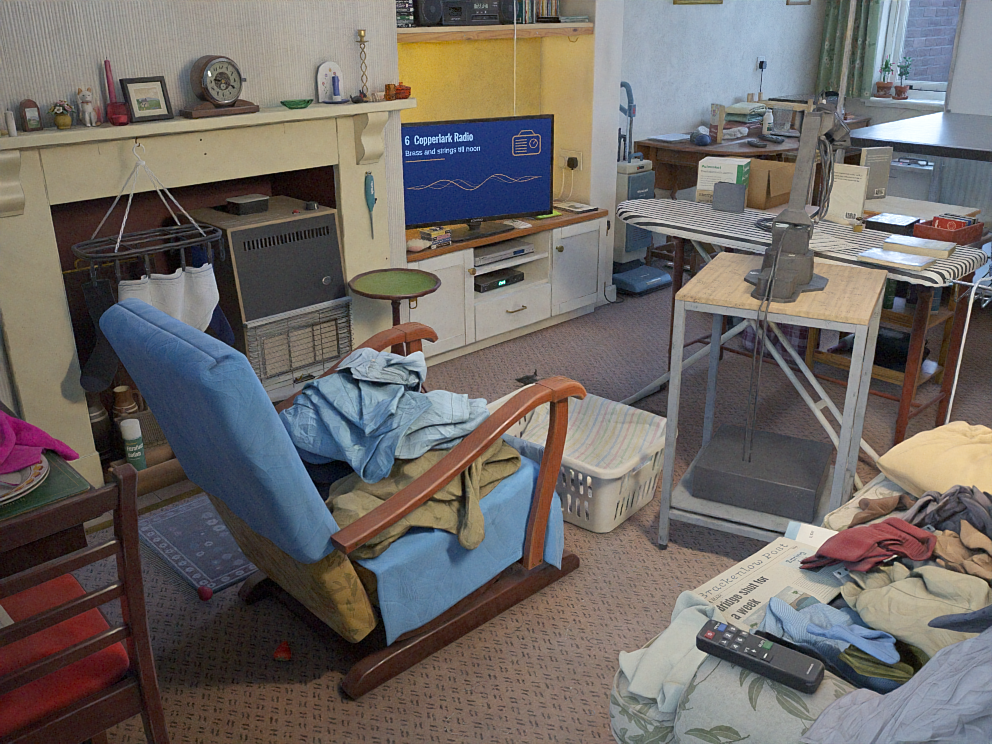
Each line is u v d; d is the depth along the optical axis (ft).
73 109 8.581
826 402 9.946
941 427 6.597
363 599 6.586
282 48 9.868
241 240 10.026
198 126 8.986
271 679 6.974
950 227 9.761
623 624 7.565
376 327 11.661
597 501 8.641
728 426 9.160
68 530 4.707
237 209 10.410
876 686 4.457
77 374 9.171
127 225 10.740
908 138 13.885
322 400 7.233
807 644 4.435
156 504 9.391
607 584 8.085
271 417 5.610
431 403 6.746
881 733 3.649
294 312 10.531
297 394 7.886
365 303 11.436
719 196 10.419
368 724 6.533
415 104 10.743
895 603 4.723
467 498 6.924
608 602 7.843
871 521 6.029
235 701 6.755
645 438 9.364
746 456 8.557
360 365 7.354
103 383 8.957
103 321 6.228
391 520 6.271
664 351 13.431
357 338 11.498
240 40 9.520
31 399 8.924
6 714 4.497
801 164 7.730
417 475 6.880
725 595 5.101
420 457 6.914
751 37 18.446
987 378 12.401
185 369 5.401
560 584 8.090
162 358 5.605
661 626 7.537
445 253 12.268
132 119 8.669
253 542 6.992
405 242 11.760
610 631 7.482
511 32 12.595
